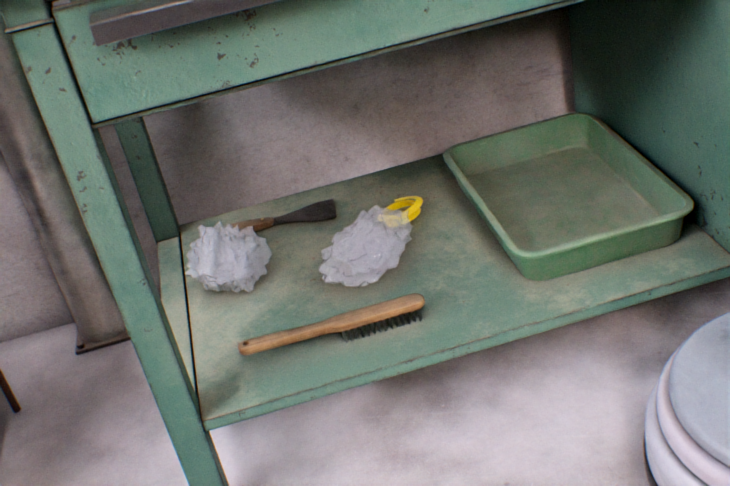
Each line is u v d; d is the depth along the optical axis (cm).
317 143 180.9
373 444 143.3
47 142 159.4
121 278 112.4
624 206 150.4
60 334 185.0
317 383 127.8
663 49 137.6
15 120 155.1
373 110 180.2
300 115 177.5
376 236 157.2
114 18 94.5
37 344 183.5
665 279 133.0
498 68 181.8
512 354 155.0
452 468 136.2
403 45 106.7
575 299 132.9
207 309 148.0
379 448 142.3
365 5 102.9
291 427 149.9
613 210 150.0
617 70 155.7
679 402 118.0
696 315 154.7
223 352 137.7
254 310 145.4
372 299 142.0
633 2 143.0
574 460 133.2
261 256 158.6
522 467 133.9
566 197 156.0
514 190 161.1
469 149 166.8
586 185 158.1
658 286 132.0
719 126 127.8
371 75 176.8
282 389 128.1
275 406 127.1
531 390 146.9
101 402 164.3
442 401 148.5
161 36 99.7
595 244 135.7
